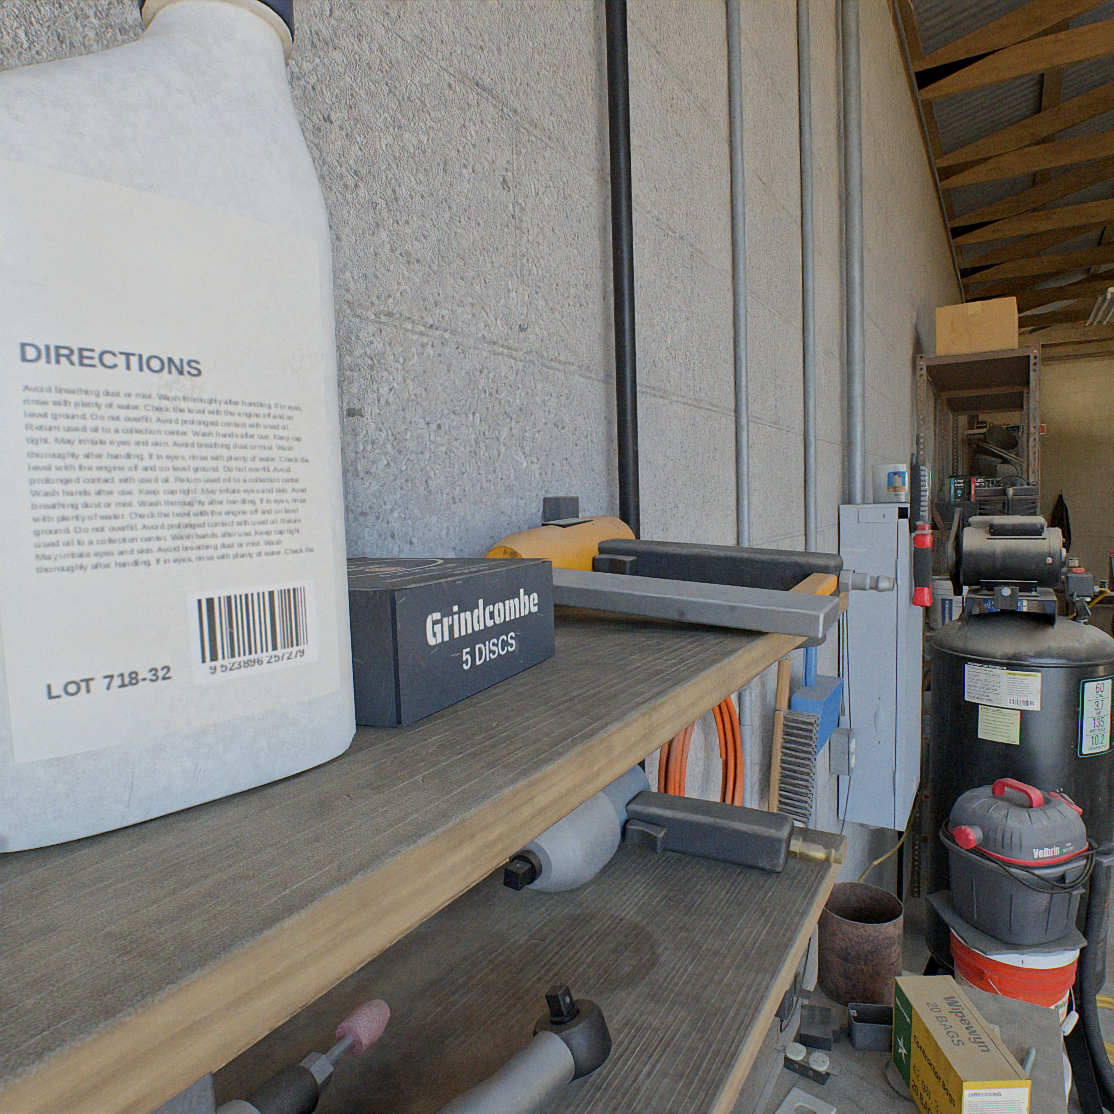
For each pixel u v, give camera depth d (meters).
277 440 0.189
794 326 1.439
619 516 0.748
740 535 1.130
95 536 0.159
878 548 1.765
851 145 1.751
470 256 0.573
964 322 3.083
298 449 0.194
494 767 0.207
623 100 0.708
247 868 0.151
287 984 0.132
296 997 0.133
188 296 0.171
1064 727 2.016
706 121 1.012
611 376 0.779
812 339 1.476
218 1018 0.120
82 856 0.158
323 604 0.202
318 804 0.184
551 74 0.669
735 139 1.082
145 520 0.166
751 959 0.449
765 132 1.256
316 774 0.205
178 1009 0.114
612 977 0.437
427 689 0.257
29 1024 0.104
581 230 0.719
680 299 0.937
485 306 0.590
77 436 0.156
